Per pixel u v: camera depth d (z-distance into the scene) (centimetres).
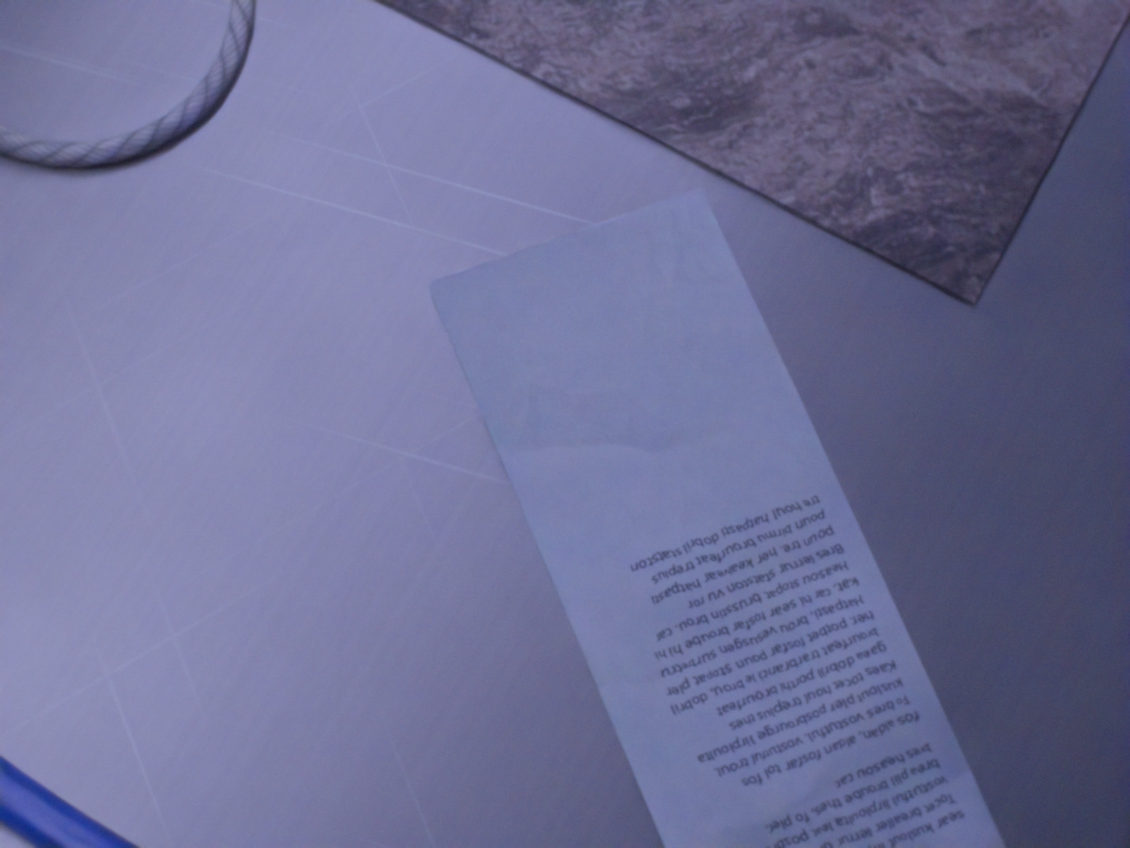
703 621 58.3
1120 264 61.9
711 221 61.7
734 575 58.7
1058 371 60.9
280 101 62.3
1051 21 63.8
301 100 62.3
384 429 59.6
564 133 62.3
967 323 61.2
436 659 57.8
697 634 58.2
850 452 59.9
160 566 58.2
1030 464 60.0
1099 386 60.8
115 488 58.8
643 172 62.1
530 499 59.1
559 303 60.8
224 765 56.7
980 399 60.5
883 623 58.5
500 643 58.0
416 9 63.1
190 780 56.6
